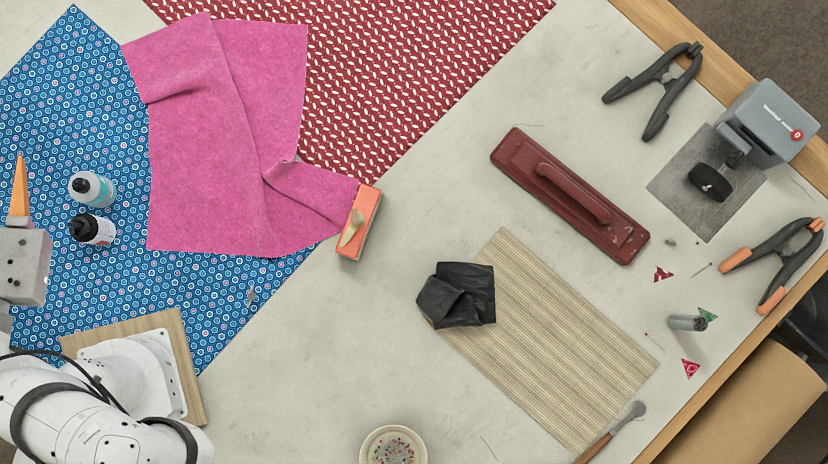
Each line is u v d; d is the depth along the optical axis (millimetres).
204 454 1133
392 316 1554
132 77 1575
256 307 1553
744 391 1588
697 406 1546
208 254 1558
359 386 1547
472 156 1569
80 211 1562
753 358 1614
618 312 1555
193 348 1549
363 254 1559
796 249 1561
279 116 1568
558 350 1548
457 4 1583
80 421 1063
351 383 1547
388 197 1565
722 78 1577
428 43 1579
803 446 2433
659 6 1584
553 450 1541
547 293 1553
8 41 1579
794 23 2497
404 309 1554
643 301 1556
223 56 1560
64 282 1555
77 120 1571
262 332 1552
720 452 1569
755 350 1626
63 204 1562
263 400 1545
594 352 1548
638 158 1569
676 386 1548
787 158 1460
